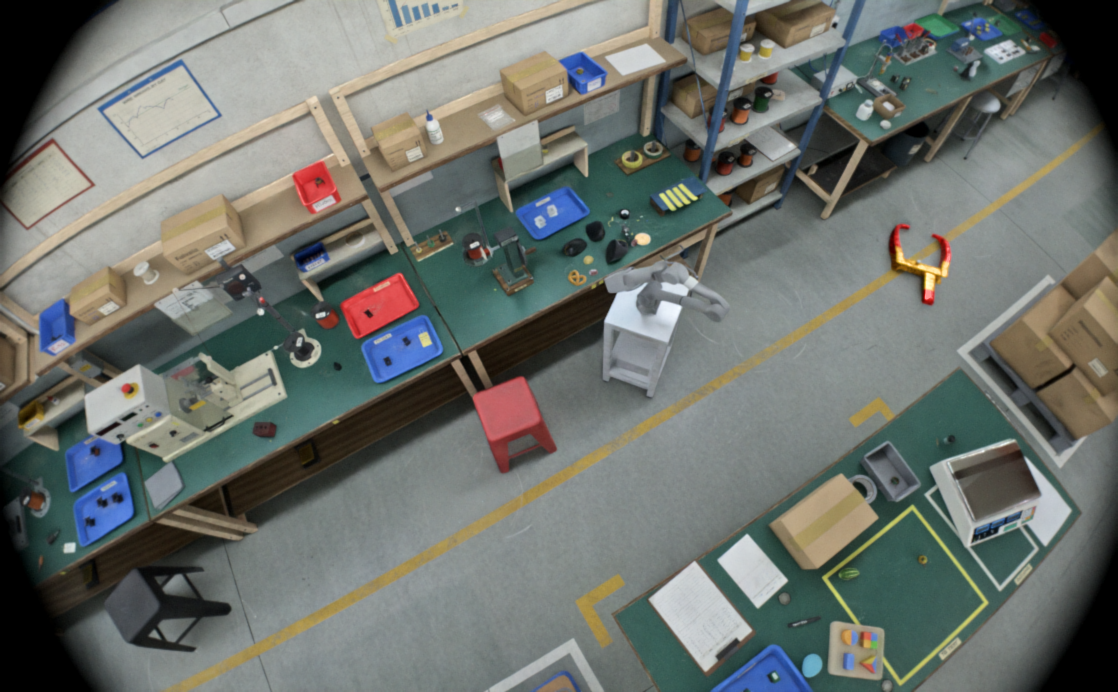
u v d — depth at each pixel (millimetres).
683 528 2533
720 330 3032
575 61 2138
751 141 3020
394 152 1859
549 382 2937
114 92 1342
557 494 2645
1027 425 2641
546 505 2622
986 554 1702
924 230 3300
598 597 2409
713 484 2624
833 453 2658
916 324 2979
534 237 2441
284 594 2471
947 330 2948
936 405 1979
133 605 2015
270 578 2510
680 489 2622
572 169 2674
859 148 2812
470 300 2330
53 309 1684
